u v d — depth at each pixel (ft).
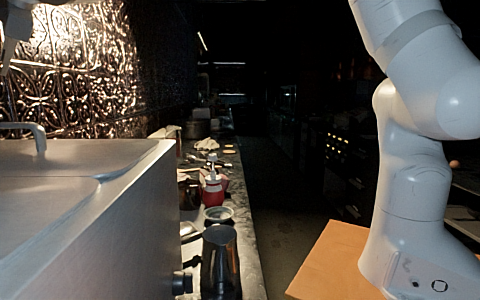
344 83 13.163
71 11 3.167
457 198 4.975
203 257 1.712
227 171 4.354
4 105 2.207
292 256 6.938
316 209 9.727
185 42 11.931
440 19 1.154
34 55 2.548
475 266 1.387
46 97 2.710
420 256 1.425
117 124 4.517
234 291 1.726
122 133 4.728
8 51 1.731
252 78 28.892
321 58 12.854
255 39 23.283
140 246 0.761
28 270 0.350
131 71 5.162
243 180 3.912
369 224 6.646
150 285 0.853
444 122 1.119
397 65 1.274
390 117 1.520
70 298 0.419
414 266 1.443
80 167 0.769
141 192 0.775
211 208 2.813
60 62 2.956
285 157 17.466
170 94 8.743
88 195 0.570
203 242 1.705
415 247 1.444
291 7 15.172
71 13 3.162
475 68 1.065
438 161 1.428
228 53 28.217
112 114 4.292
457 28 1.225
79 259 0.446
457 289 1.381
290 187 11.985
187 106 12.439
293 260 6.771
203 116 9.201
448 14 4.672
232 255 1.692
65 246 0.410
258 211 9.584
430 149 1.500
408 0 1.189
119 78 4.600
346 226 2.307
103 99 3.997
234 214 2.826
